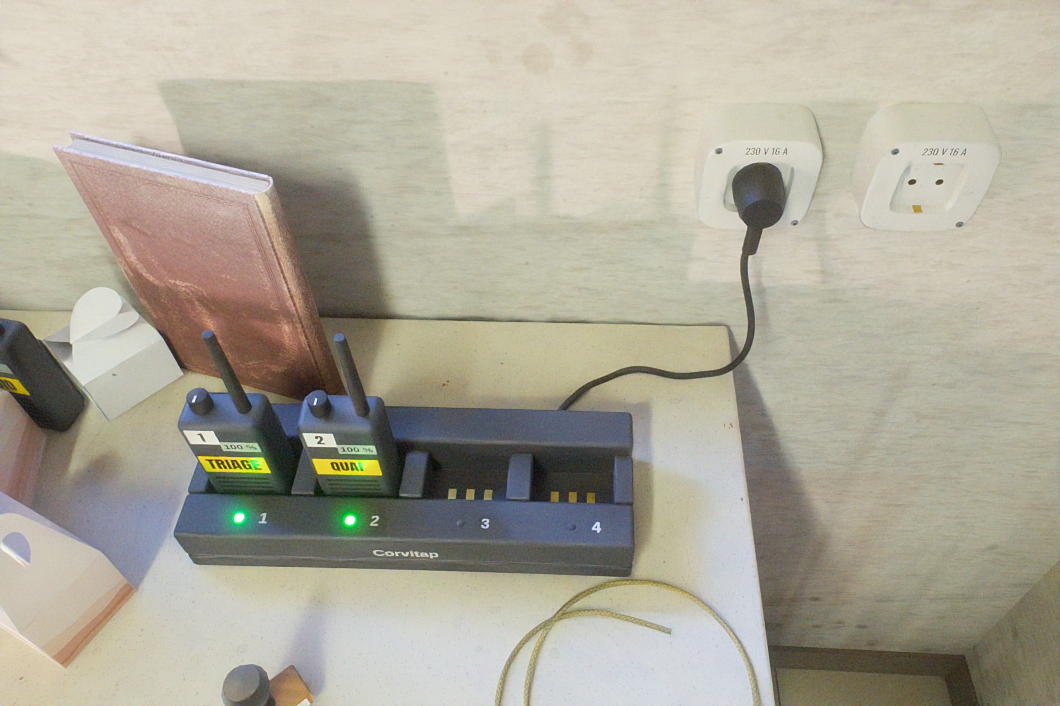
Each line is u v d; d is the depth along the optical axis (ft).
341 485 2.069
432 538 2.006
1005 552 3.717
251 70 2.052
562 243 2.433
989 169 2.001
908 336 2.676
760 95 2.039
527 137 2.158
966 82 1.993
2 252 2.573
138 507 2.262
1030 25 1.885
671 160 2.194
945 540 3.664
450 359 2.554
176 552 2.179
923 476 3.289
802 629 4.469
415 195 2.322
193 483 2.113
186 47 2.014
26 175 2.339
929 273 2.464
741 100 2.051
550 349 2.572
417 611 2.066
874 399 2.932
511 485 2.089
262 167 2.275
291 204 2.370
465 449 2.152
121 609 2.089
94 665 2.006
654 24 1.912
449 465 2.215
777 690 4.753
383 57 2.006
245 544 2.047
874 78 1.993
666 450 2.338
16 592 1.821
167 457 2.357
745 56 1.963
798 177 2.039
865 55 1.950
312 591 2.104
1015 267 2.432
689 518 2.208
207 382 2.517
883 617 4.300
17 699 1.967
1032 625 3.953
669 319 2.663
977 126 1.980
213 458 1.996
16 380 2.223
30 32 2.010
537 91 2.055
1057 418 2.965
